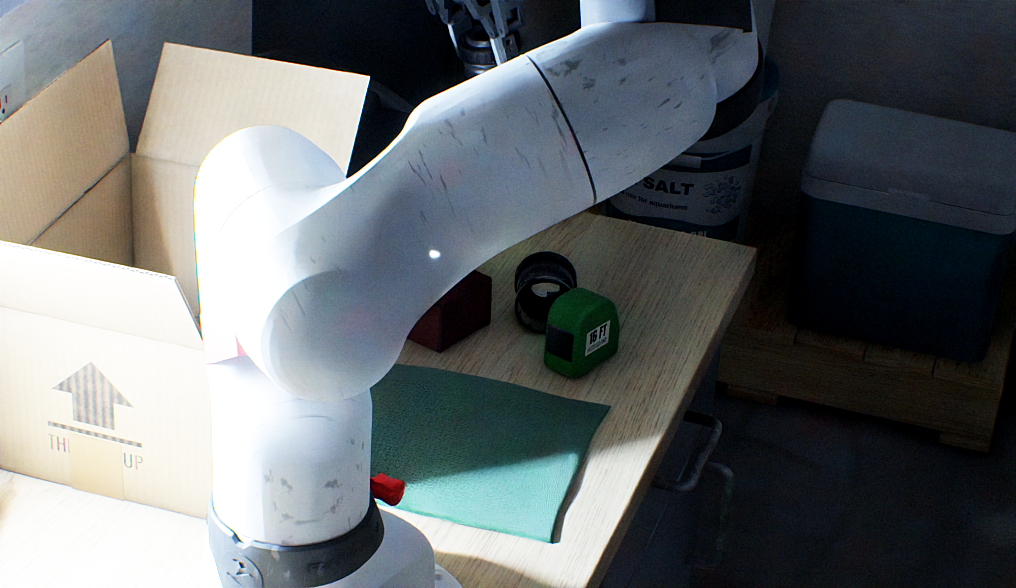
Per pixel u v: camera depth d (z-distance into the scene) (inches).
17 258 59.32
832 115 137.58
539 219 52.02
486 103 51.26
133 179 73.36
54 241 68.07
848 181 132.70
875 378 137.90
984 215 130.84
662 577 84.23
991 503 132.07
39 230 66.82
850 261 135.46
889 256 134.40
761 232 151.31
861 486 132.92
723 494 87.37
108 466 64.61
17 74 70.99
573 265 81.16
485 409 71.30
